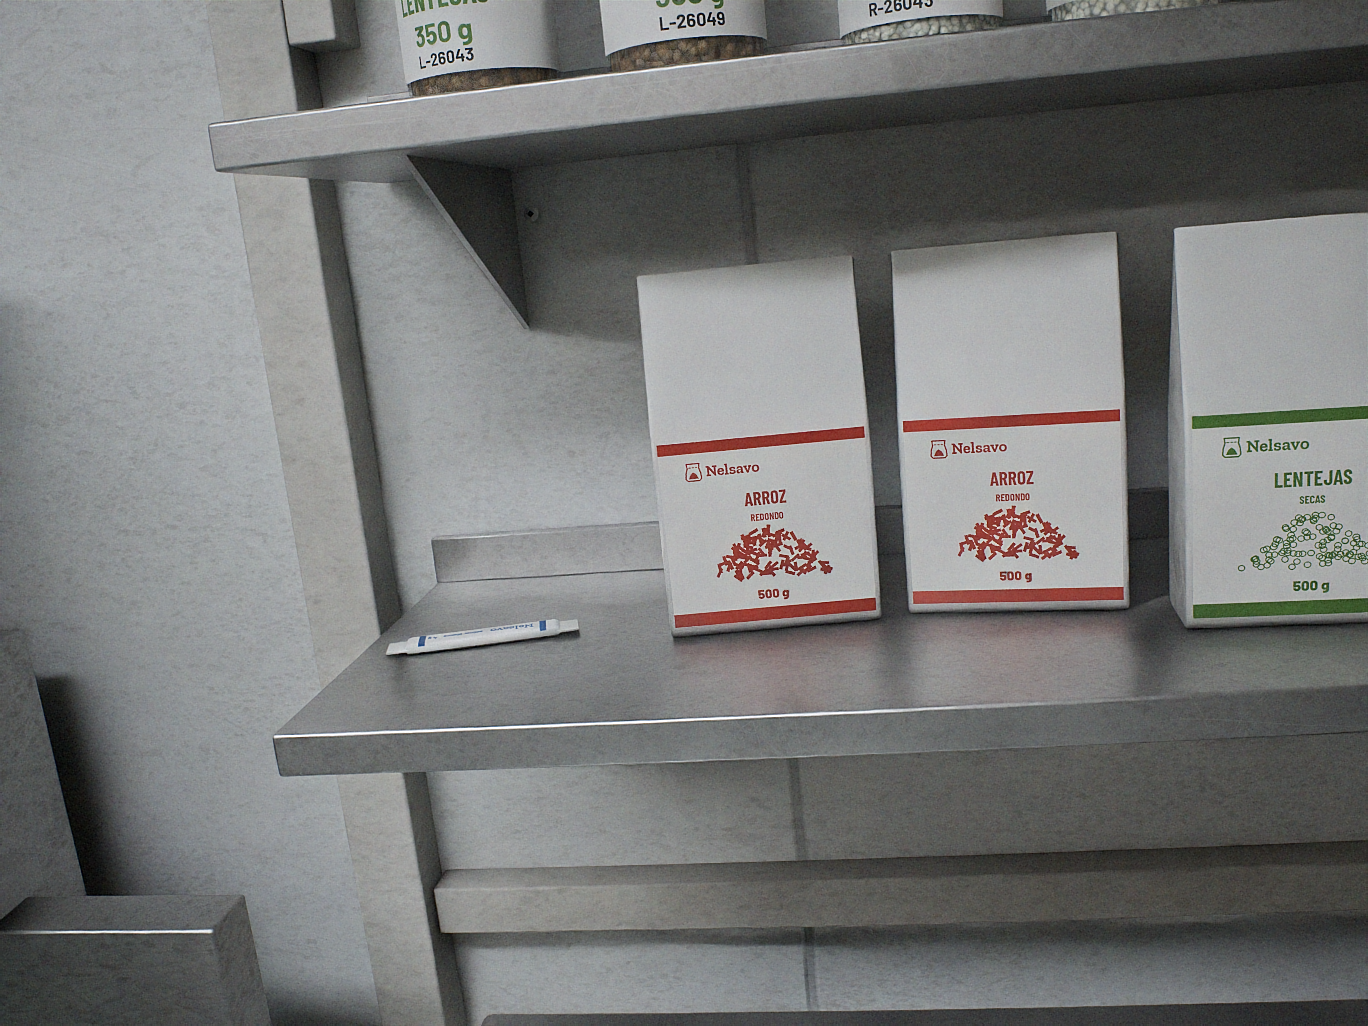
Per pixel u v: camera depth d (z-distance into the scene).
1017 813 0.812
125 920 0.693
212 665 0.860
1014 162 0.718
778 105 0.519
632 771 0.839
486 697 0.594
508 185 0.746
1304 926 0.806
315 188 0.739
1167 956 0.823
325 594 0.791
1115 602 0.622
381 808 0.822
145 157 0.781
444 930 0.852
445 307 0.780
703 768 0.832
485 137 0.536
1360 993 0.812
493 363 0.785
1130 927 0.821
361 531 0.778
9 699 0.782
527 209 0.755
